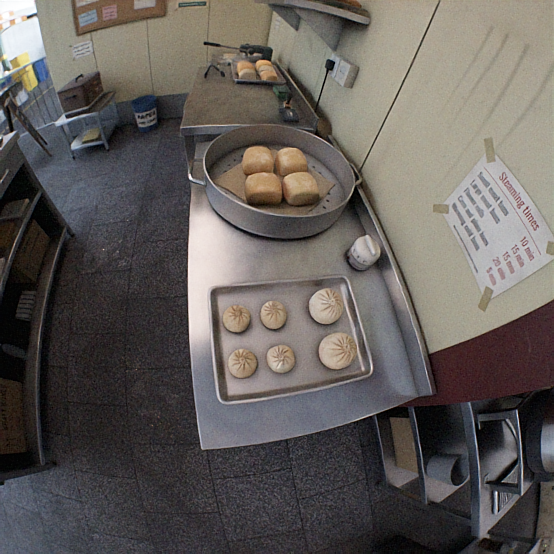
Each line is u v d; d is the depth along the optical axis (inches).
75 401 35.54
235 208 21.03
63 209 56.90
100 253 52.65
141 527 25.52
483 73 8.61
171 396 41.27
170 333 47.26
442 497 22.64
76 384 37.33
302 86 40.74
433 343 17.89
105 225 56.71
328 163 29.56
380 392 17.92
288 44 44.24
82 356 40.52
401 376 18.81
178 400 41.18
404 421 36.08
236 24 55.63
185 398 41.65
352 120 26.63
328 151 28.40
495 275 11.78
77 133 75.38
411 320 19.50
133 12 40.25
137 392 40.12
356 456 40.16
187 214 62.30
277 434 15.43
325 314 18.81
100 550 18.76
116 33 45.18
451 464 21.39
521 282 9.83
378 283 23.07
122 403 38.29
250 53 45.79
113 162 69.11
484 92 9.27
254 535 29.20
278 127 28.35
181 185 67.19
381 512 33.30
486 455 16.26
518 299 10.06
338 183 28.72
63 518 20.11
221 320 18.88
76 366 39.13
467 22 7.30
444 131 14.00
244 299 20.03
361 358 18.96
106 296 48.01
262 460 38.05
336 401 17.20
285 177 24.90
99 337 43.43
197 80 38.08
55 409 33.13
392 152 20.86
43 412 31.73
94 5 31.06
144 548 22.66
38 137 60.84
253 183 23.06
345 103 27.27
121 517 25.54
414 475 34.49
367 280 23.01
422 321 19.37
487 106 9.53
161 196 64.13
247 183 23.55
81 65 49.90
